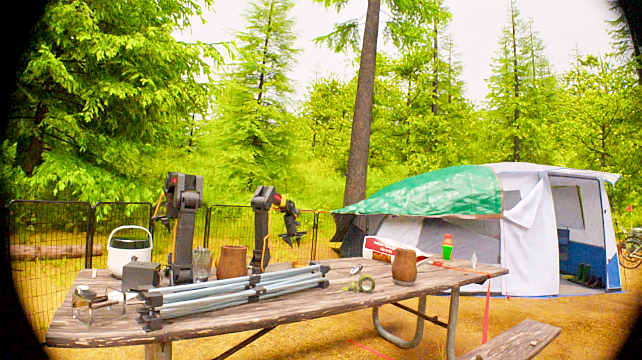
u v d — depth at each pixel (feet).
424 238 12.940
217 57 16.065
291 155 32.262
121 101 16.245
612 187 39.912
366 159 28.600
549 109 62.565
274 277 3.744
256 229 4.470
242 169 26.407
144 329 2.426
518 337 5.037
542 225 13.058
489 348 4.626
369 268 5.813
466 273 5.874
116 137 20.764
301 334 7.858
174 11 17.252
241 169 28.209
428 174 15.717
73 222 14.294
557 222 17.386
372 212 12.108
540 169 13.419
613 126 39.522
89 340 2.129
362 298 3.971
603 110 39.855
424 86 54.062
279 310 3.318
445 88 56.833
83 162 15.470
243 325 2.934
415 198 12.689
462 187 12.726
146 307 2.419
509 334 5.183
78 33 13.050
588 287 13.732
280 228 23.384
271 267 5.287
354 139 28.681
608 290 12.559
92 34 13.230
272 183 30.329
